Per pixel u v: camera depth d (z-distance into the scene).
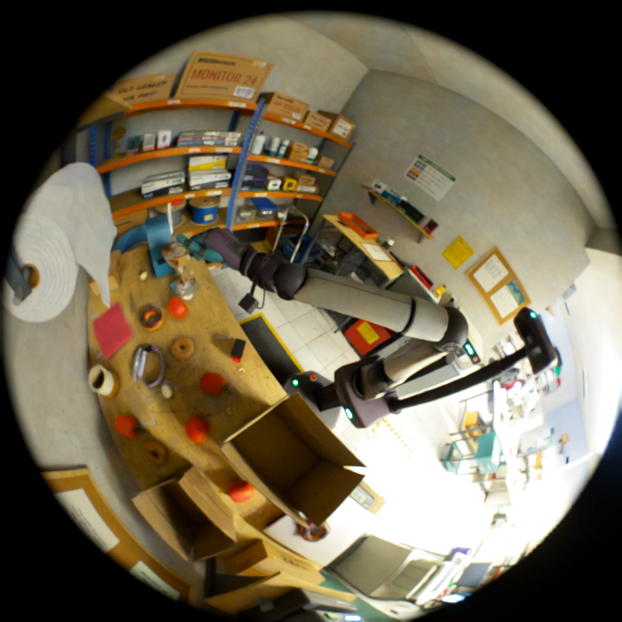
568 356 1.409
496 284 1.040
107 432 0.240
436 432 1.840
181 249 0.493
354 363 0.738
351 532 0.334
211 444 0.425
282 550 0.256
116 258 0.461
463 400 2.278
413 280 1.653
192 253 0.298
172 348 0.507
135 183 0.683
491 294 1.106
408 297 0.315
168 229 0.558
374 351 1.975
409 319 0.307
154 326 0.504
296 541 0.274
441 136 0.737
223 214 1.539
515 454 1.222
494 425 1.271
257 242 2.207
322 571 0.406
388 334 1.631
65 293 0.102
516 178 0.479
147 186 0.635
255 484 0.249
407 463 1.459
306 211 2.214
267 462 0.462
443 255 1.329
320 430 0.391
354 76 0.604
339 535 0.319
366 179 1.481
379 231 1.684
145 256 0.632
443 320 0.291
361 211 1.711
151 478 0.251
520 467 0.921
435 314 0.294
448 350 0.311
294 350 1.726
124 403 0.335
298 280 0.324
